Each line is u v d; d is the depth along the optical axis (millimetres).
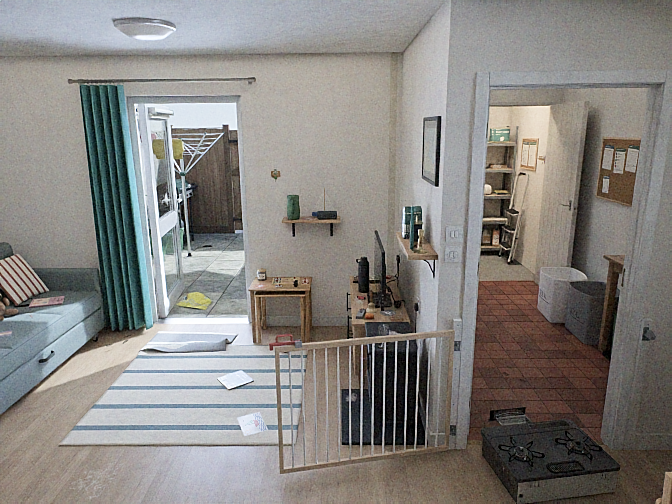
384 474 2620
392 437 2898
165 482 2579
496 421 3079
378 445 2858
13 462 2749
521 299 5226
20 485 2571
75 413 3214
